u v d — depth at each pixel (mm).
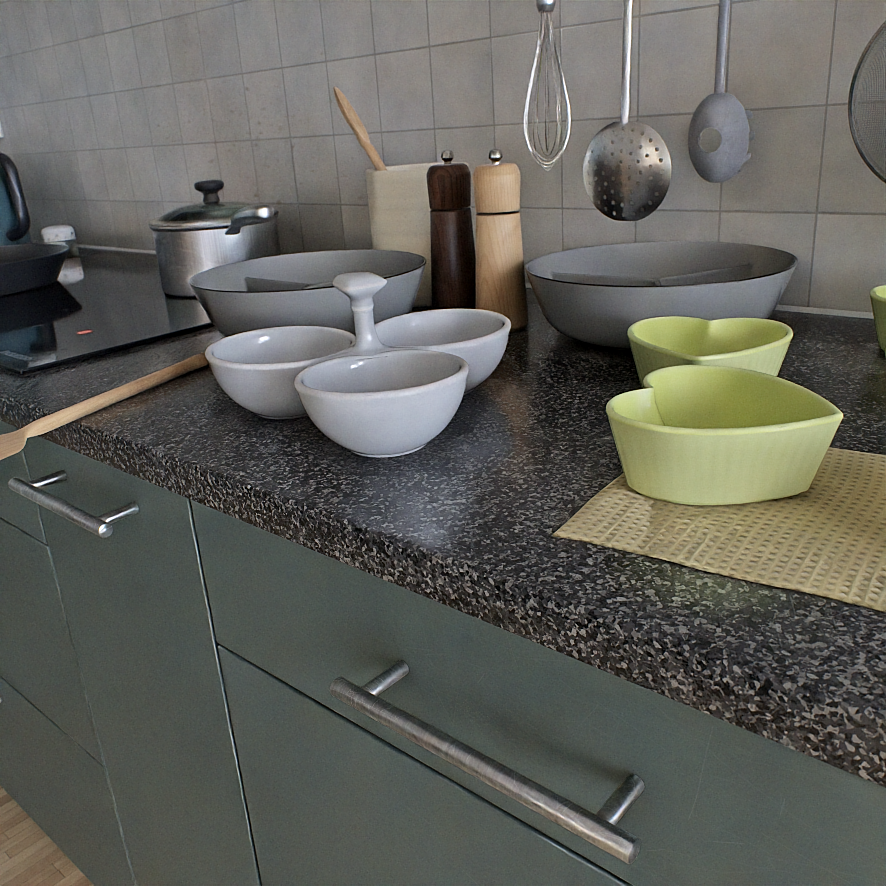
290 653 607
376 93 1164
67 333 978
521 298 864
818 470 500
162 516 676
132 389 735
